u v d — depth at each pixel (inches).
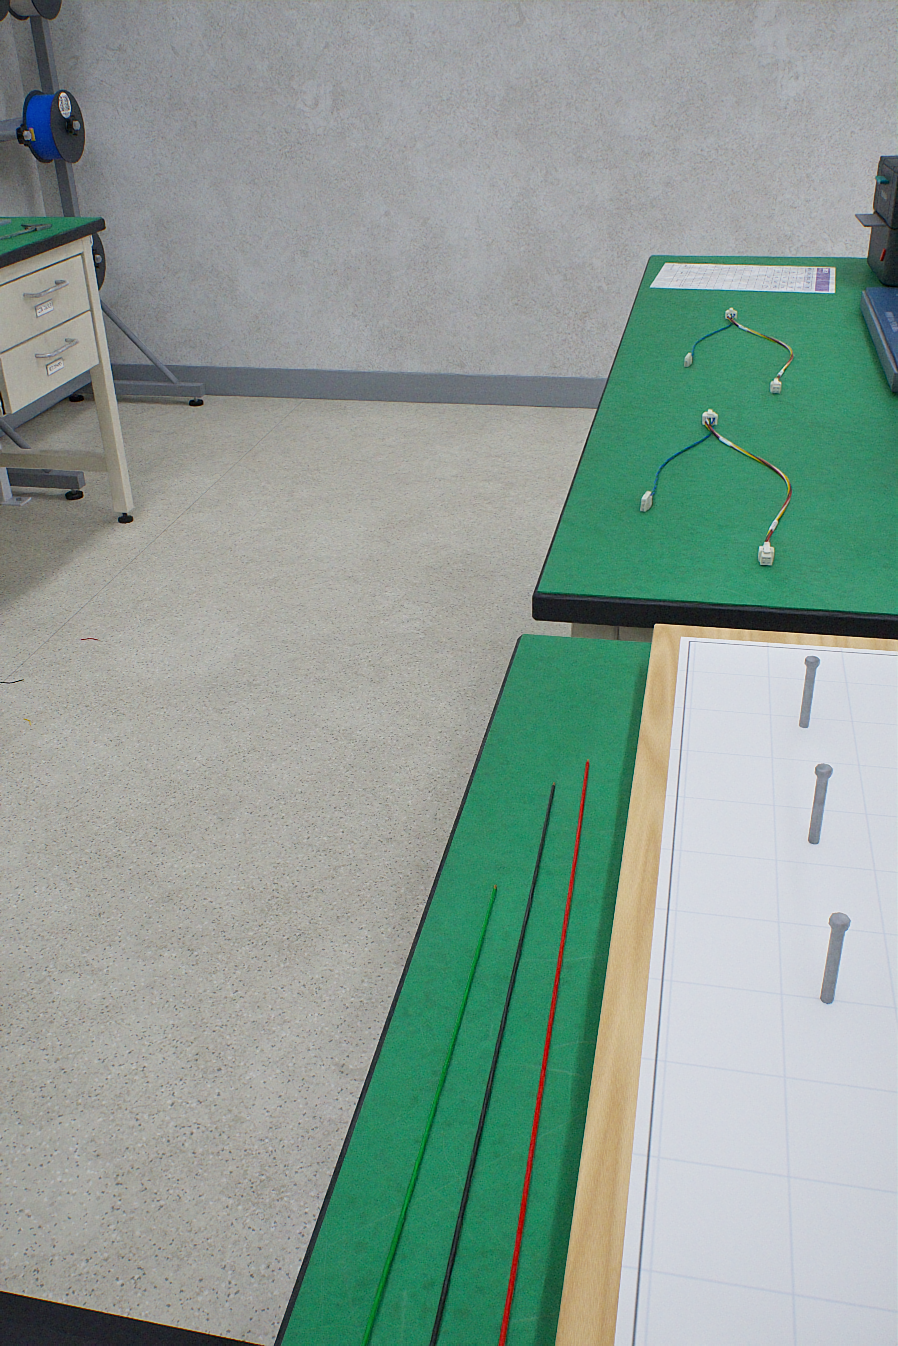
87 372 158.24
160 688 94.92
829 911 23.78
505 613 104.90
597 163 142.25
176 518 126.30
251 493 132.18
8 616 106.89
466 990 23.70
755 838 25.89
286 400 162.73
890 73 131.99
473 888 26.54
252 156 149.76
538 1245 18.92
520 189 145.35
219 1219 53.30
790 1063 20.45
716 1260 17.31
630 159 141.33
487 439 146.24
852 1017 21.32
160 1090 59.73
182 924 70.47
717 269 84.47
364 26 140.20
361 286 154.82
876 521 44.12
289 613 105.98
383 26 139.80
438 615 104.89
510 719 32.70
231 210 153.48
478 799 29.47
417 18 138.69
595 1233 17.75
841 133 135.70
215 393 165.42
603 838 27.99
